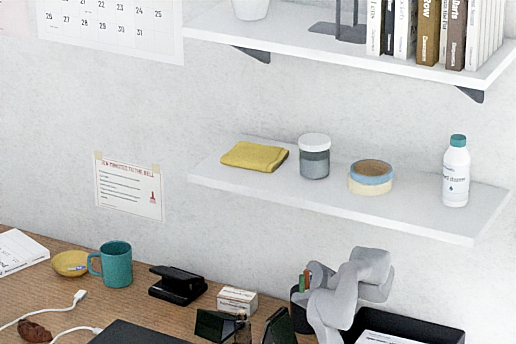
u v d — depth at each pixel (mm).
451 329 2926
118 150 3229
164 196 3220
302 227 3061
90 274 3279
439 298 2962
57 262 3302
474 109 2725
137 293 3196
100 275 3232
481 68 2472
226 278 3235
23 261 3297
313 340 3005
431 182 2794
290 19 2725
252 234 3140
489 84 2451
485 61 2505
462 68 2465
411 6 2479
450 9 2411
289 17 2736
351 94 2851
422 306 2993
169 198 3215
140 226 3298
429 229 2613
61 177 3358
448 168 2655
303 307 2714
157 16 3006
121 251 3249
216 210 3161
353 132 2888
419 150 2828
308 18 2730
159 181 3206
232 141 2989
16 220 3502
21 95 3307
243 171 2850
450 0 2404
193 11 2955
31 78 3267
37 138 3341
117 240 3239
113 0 3046
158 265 3324
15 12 3202
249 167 2847
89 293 3197
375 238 2977
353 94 2848
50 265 3320
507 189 2762
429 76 2472
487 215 2658
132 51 3081
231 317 3039
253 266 3179
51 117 3289
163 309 3130
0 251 3341
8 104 3341
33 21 3188
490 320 2922
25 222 3488
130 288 3217
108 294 3192
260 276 3182
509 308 2885
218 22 2713
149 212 3263
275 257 3136
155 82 3089
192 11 2956
